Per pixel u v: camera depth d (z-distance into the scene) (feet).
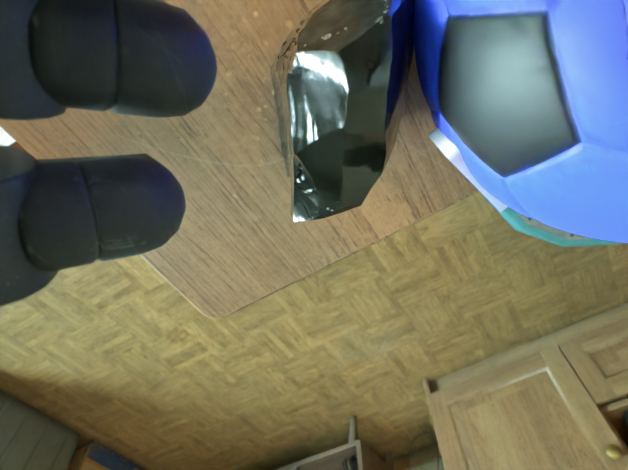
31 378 4.591
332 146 0.403
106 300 4.019
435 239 3.829
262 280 0.889
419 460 5.787
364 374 4.866
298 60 0.365
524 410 4.021
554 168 0.335
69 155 0.711
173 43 0.215
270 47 0.633
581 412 3.741
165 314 4.163
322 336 4.464
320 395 5.045
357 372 4.838
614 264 4.130
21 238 0.202
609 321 4.404
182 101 0.235
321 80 0.361
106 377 4.651
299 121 0.406
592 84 0.274
